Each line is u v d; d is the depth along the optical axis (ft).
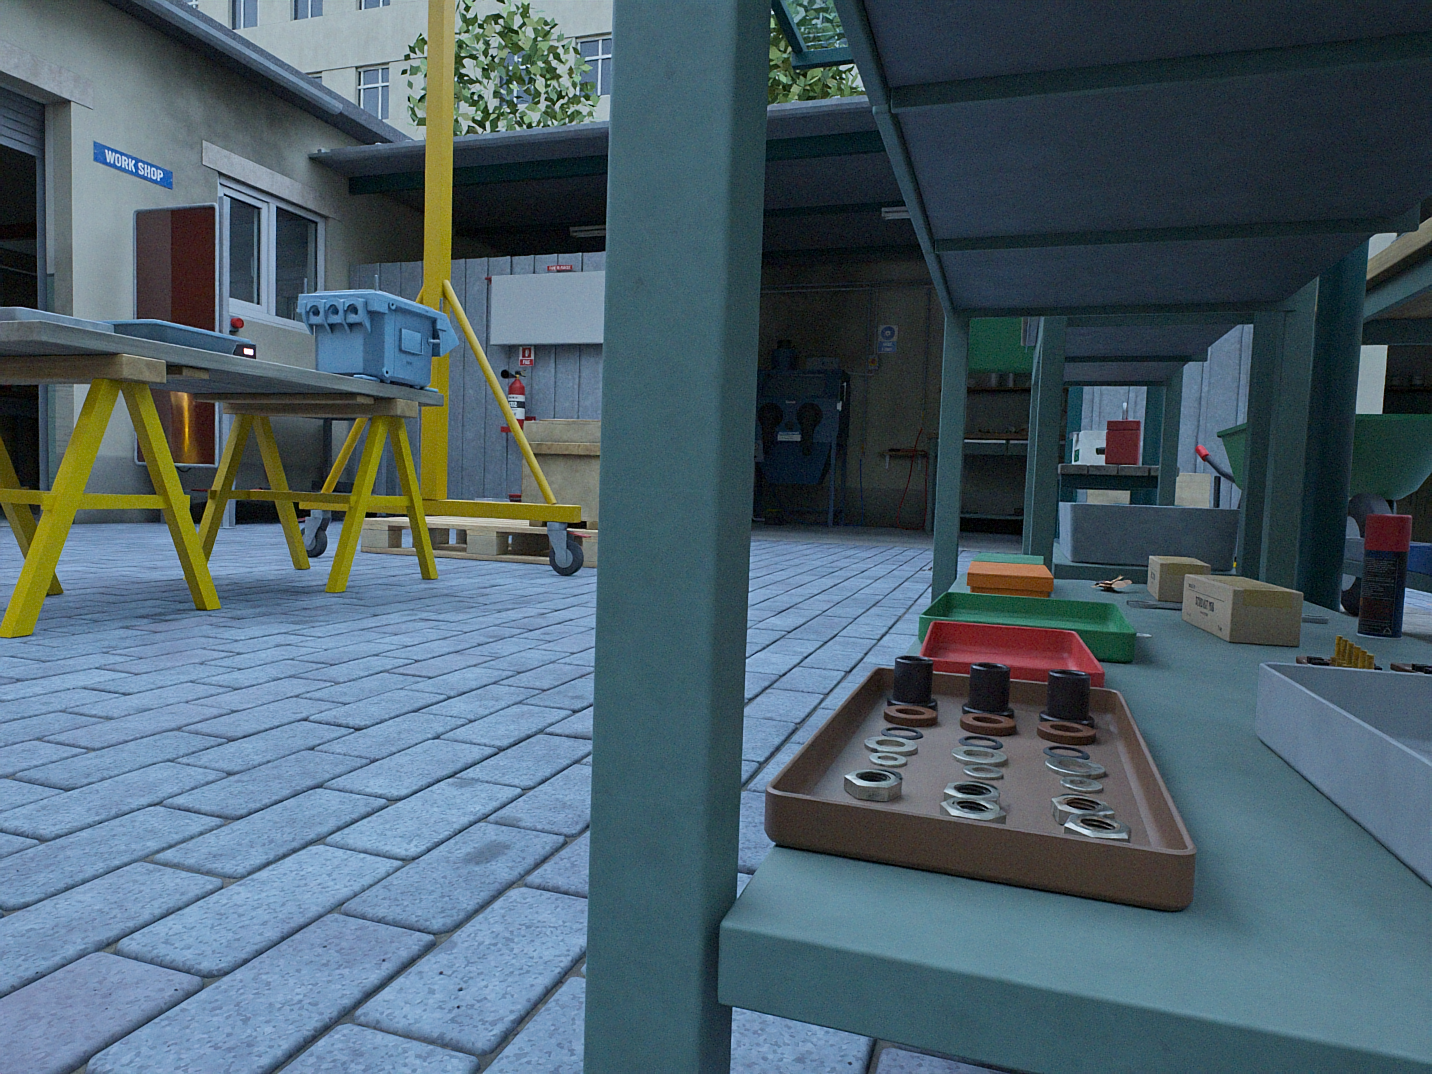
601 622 1.040
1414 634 7.098
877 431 29.222
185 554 6.767
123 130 16.968
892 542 20.352
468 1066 1.668
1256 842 1.320
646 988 1.045
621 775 1.041
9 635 5.580
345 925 2.170
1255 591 3.214
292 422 21.320
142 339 6.177
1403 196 3.270
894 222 24.801
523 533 12.723
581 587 9.390
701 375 0.988
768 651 6.081
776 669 5.462
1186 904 1.077
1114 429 9.726
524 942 2.122
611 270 1.015
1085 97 2.561
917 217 3.595
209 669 4.912
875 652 6.169
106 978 1.908
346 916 2.219
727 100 0.965
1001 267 4.480
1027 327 8.531
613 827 1.048
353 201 22.853
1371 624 3.506
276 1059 1.672
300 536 10.092
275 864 2.504
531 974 1.985
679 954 1.029
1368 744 1.362
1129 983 0.920
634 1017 1.051
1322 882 1.187
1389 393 24.808
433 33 10.633
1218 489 10.823
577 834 2.819
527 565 11.699
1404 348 24.650
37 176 16.426
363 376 8.317
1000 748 1.720
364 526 12.709
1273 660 2.905
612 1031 1.061
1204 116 2.658
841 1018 0.980
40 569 5.726
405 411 8.798
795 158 19.227
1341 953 0.998
